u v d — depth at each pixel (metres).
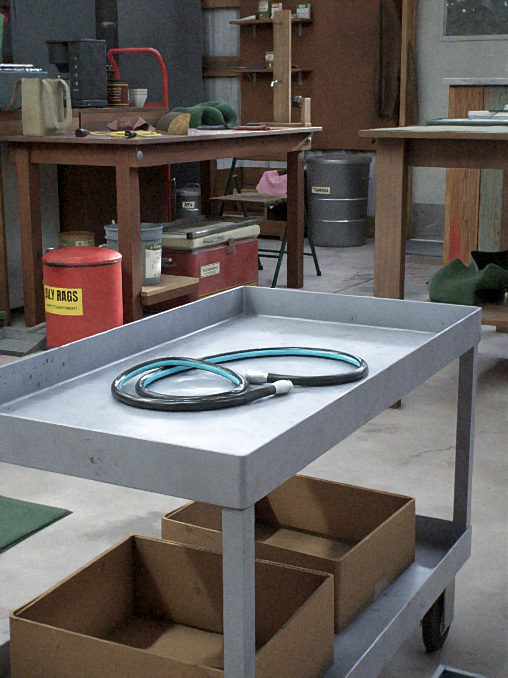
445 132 2.995
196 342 1.773
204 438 1.282
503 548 2.314
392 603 1.695
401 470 2.792
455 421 3.203
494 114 3.617
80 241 4.545
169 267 4.677
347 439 3.042
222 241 4.780
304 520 1.943
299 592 1.513
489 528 2.420
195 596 1.596
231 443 1.264
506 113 3.686
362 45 6.938
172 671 1.268
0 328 4.293
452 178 4.799
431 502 2.575
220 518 1.892
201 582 1.585
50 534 2.399
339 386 1.505
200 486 1.091
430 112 6.826
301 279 5.390
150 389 1.494
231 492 1.074
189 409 1.387
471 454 1.826
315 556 1.592
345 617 1.614
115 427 1.326
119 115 5.006
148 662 1.281
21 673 1.380
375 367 1.607
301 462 1.184
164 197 5.389
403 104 6.768
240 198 5.369
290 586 1.518
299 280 5.373
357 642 1.576
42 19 7.334
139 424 1.337
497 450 2.944
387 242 3.232
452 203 4.824
